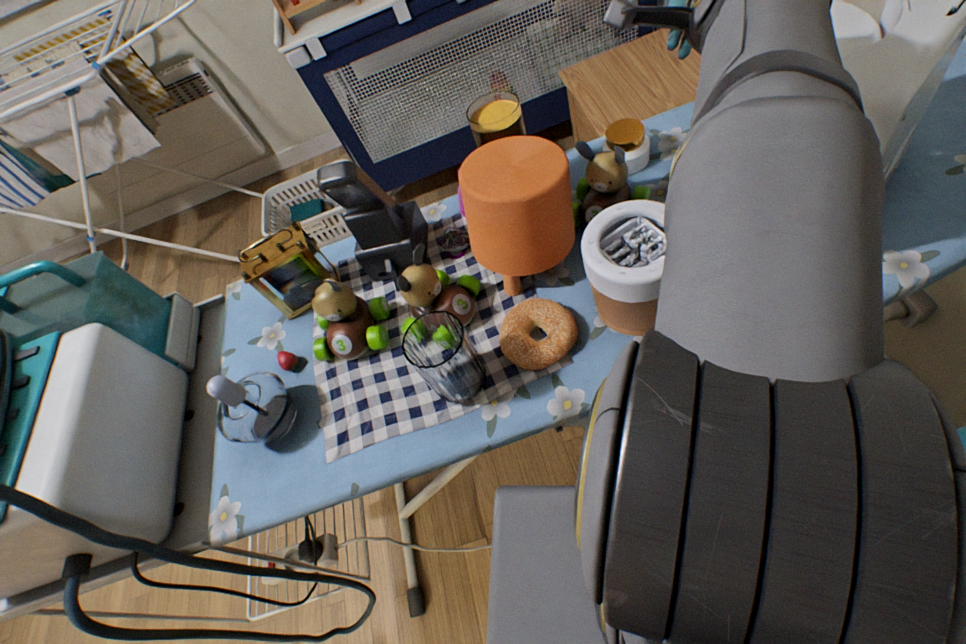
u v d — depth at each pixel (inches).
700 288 5.64
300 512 21.96
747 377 4.97
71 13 72.50
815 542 4.13
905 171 22.63
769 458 4.43
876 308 5.26
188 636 25.69
